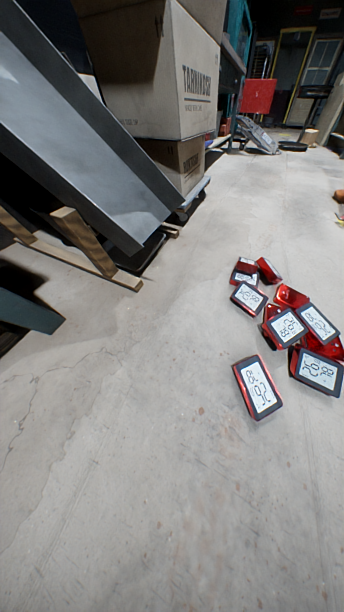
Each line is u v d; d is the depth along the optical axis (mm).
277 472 256
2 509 224
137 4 315
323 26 3607
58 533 212
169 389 334
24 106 342
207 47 468
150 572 195
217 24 476
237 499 237
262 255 646
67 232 351
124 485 244
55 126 379
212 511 229
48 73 384
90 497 235
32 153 258
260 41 3822
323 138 2640
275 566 200
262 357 382
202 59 462
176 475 252
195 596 186
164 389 333
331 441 282
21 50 367
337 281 556
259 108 2570
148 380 344
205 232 752
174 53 348
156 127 481
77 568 196
